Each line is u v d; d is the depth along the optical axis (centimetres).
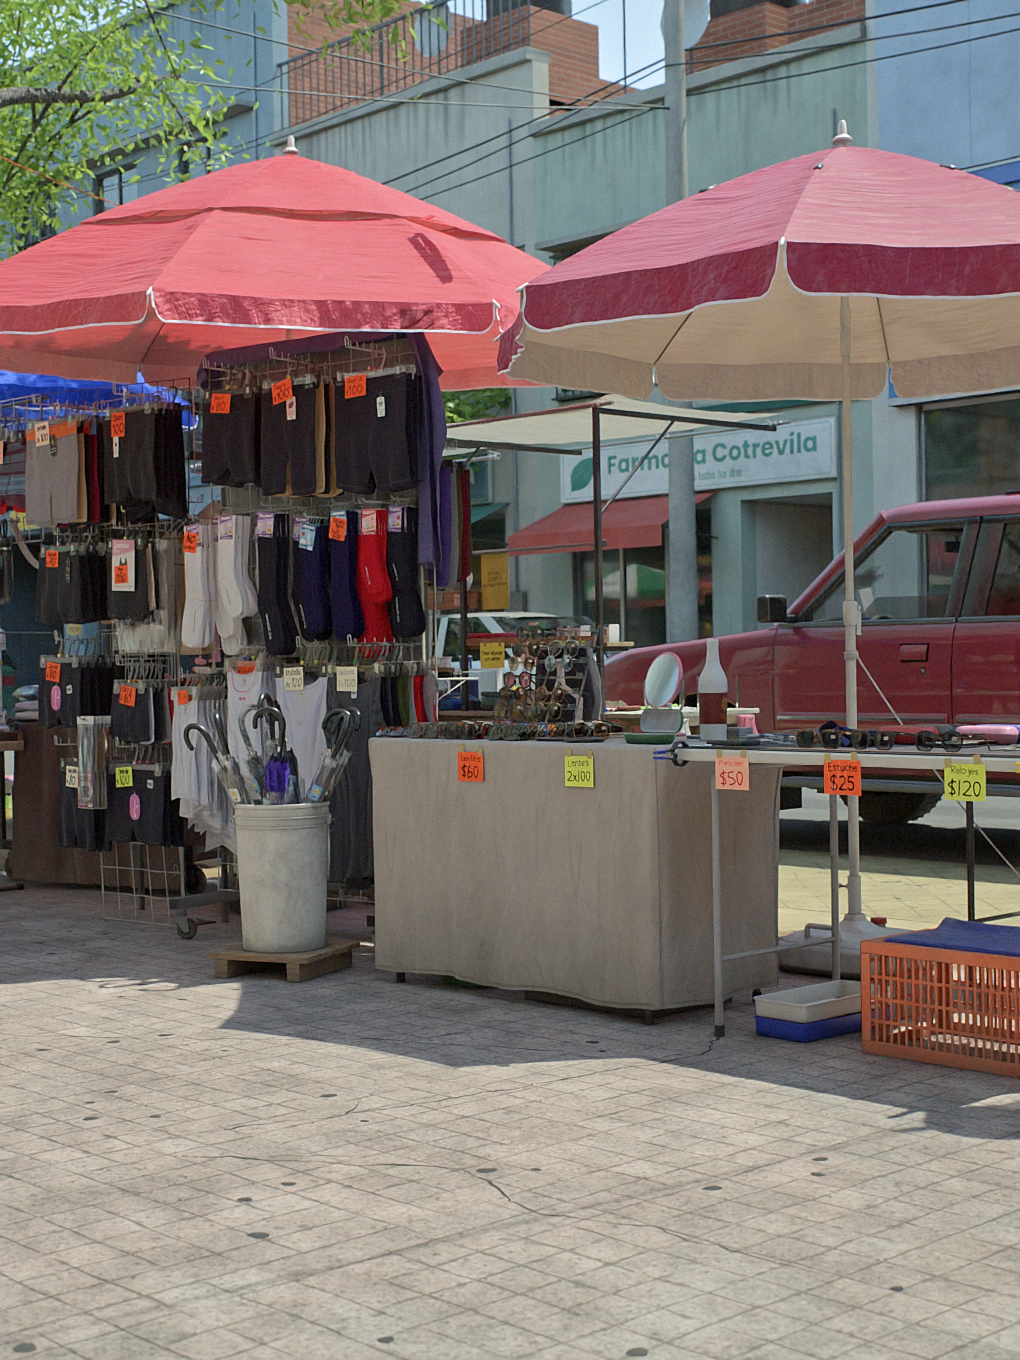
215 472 707.0
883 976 484.1
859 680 946.9
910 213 532.8
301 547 683.1
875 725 939.5
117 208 732.8
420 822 592.0
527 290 562.1
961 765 451.4
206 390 709.3
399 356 672.9
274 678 694.2
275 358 676.6
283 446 683.3
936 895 798.0
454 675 697.6
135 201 738.7
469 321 656.3
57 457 754.0
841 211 529.3
